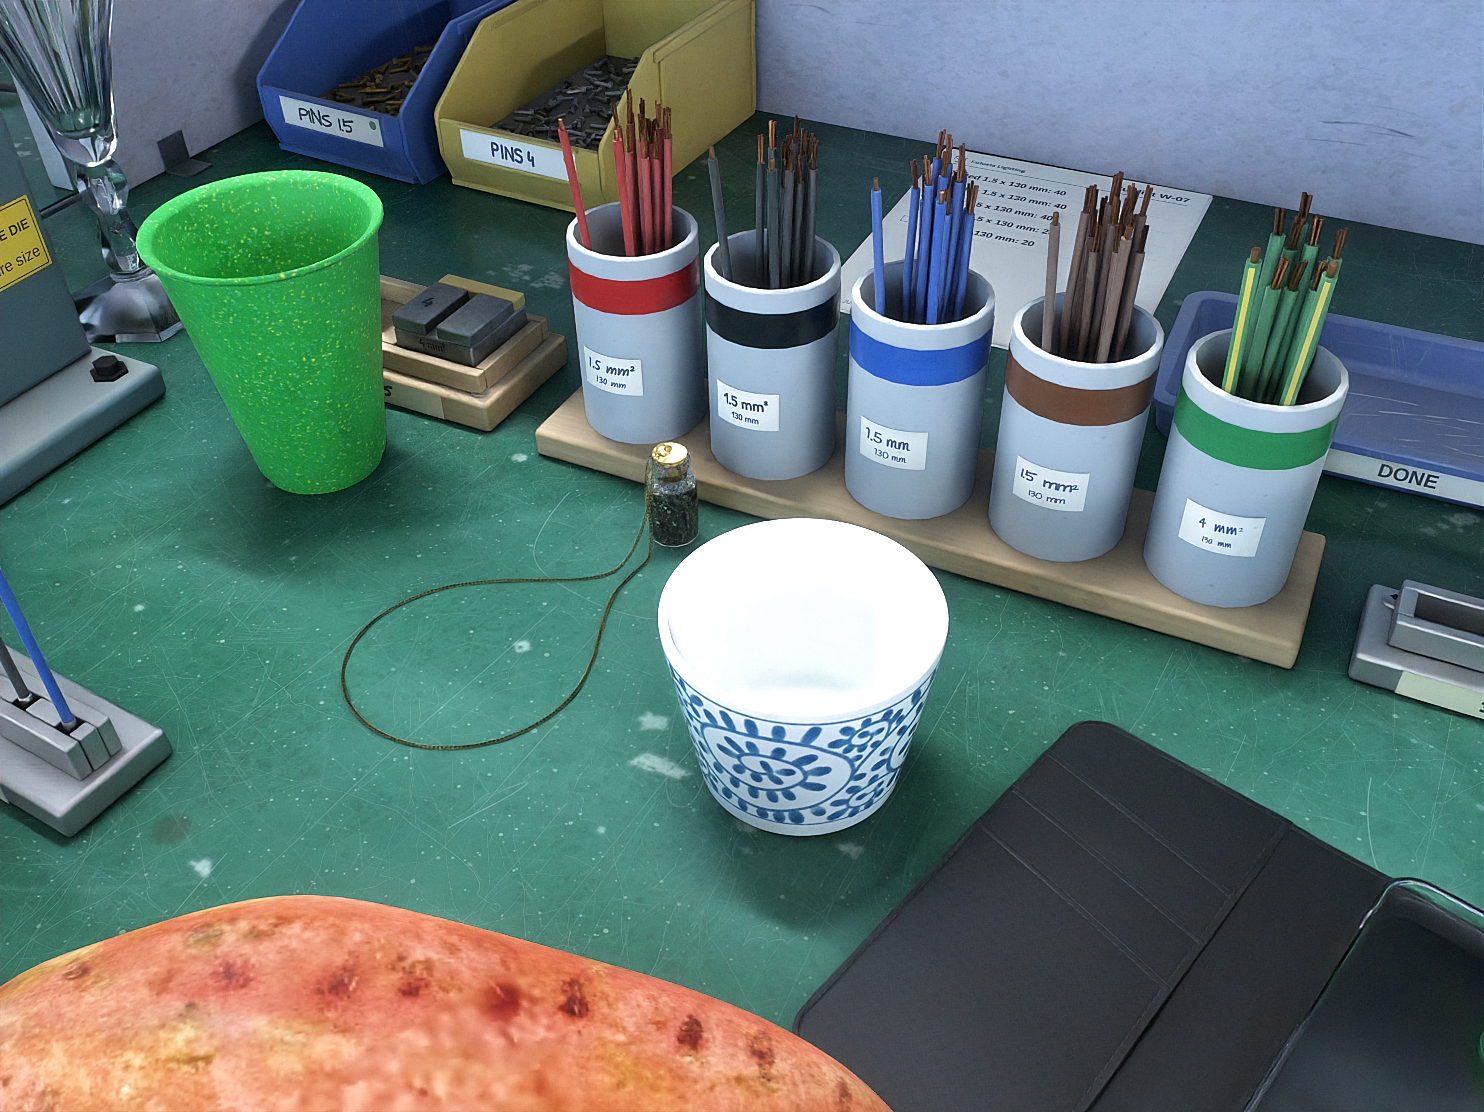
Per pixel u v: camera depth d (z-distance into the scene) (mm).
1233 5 665
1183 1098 337
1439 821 404
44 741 402
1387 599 459
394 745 432
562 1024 274
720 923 380
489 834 405
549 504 526
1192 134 710
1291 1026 352
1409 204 682
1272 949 369
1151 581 470
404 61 831
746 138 786
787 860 396
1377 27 642
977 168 749
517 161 705
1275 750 426
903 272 483
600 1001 284
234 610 482
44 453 538
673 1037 282
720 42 750
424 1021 265
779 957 372
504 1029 268
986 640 466
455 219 712
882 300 451
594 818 409
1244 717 437
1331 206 700
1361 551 499
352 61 806
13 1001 261
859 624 425
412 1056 258
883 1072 340
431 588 490
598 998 284
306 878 394
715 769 393
